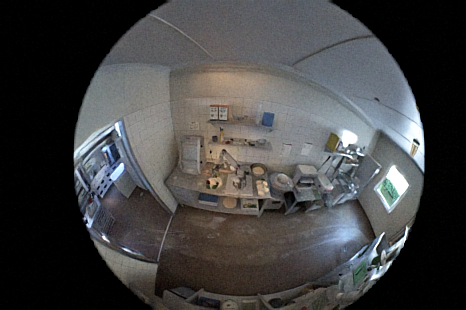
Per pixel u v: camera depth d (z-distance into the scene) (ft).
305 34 0.786
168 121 4.526
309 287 1.578
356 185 5.801
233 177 3.014
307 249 4.379
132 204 4.292
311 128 5.256
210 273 2.895
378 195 4.224
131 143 2.147
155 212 4.947
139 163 2.718
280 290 2.117
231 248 4.553
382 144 4.269
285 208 7.367
